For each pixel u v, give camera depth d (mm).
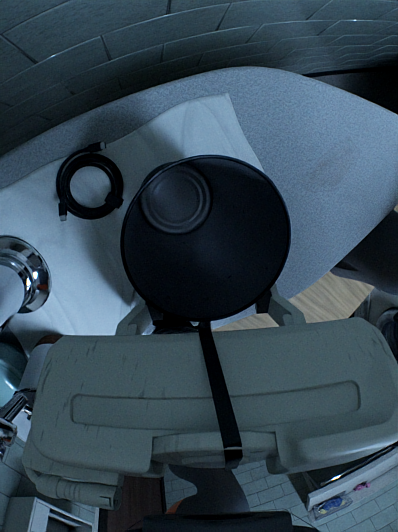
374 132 316
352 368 106
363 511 1139
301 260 390
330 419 90
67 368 125
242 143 304
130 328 152
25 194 287
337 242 387
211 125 289
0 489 568
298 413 98
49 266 332
